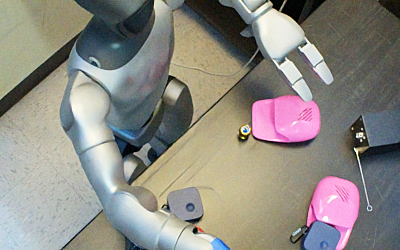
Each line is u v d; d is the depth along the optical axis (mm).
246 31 959
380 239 961
